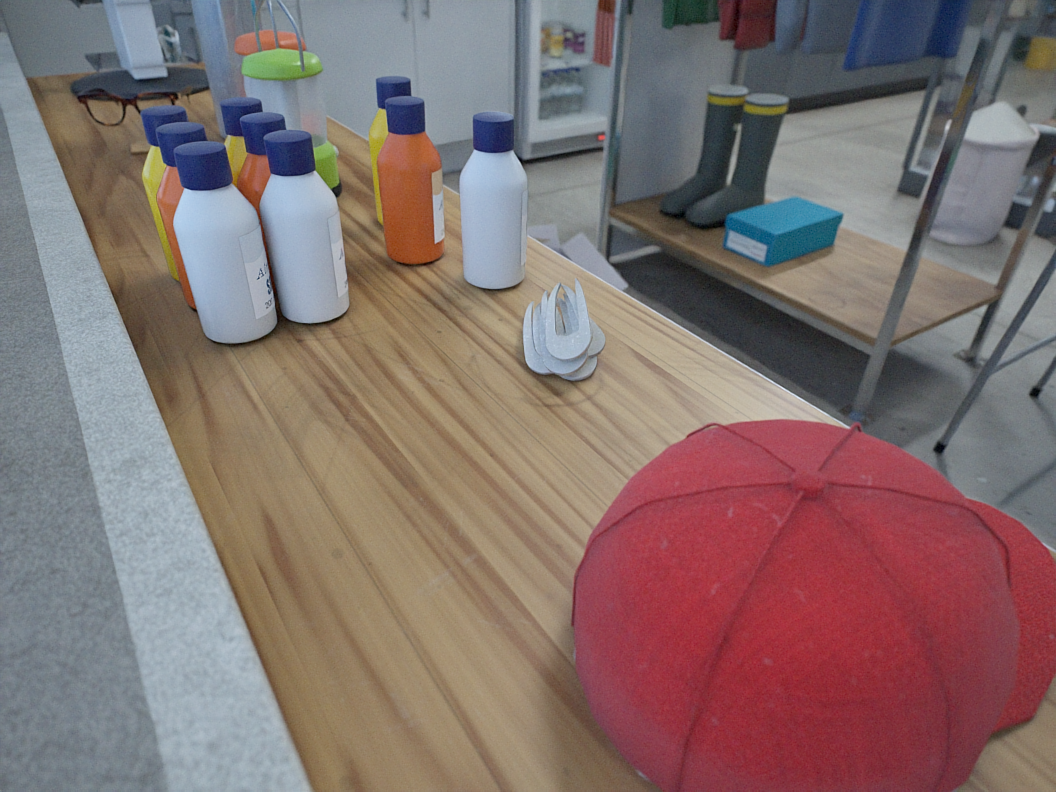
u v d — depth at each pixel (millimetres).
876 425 1788
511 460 474
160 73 1310
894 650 253
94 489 355
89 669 272
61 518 338
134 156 1008
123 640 283
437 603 377
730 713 262
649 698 280
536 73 3248
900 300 1618
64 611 294
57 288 533
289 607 374
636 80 2225
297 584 386
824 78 4372
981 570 277
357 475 459
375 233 790
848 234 2233
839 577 266
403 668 345
